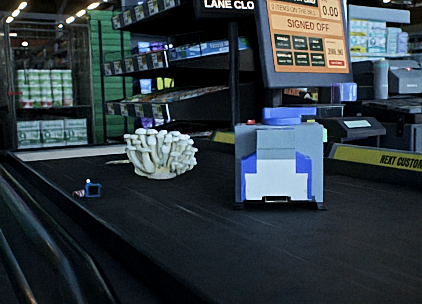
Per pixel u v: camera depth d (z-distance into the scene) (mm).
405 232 491
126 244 405
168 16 1764
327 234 490
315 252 436
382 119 1044
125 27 1934
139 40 5033
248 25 1523
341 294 345
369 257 420
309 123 653
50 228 446
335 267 398
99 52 4515
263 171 593
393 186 726
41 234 442
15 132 4127
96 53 4506
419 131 980
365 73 1351
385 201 630
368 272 386
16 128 4130
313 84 1211
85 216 518
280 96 1259
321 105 1071
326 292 349
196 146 1308
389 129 1025
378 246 449
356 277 376
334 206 609
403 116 990
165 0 1468
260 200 606
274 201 596
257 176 595
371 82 1352
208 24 1837
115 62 1772
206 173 882
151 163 825
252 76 1611
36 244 443
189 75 2008
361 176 801
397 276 376
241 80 1671
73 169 967
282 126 620
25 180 854
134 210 611
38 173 766
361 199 644
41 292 495
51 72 4231
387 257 419
